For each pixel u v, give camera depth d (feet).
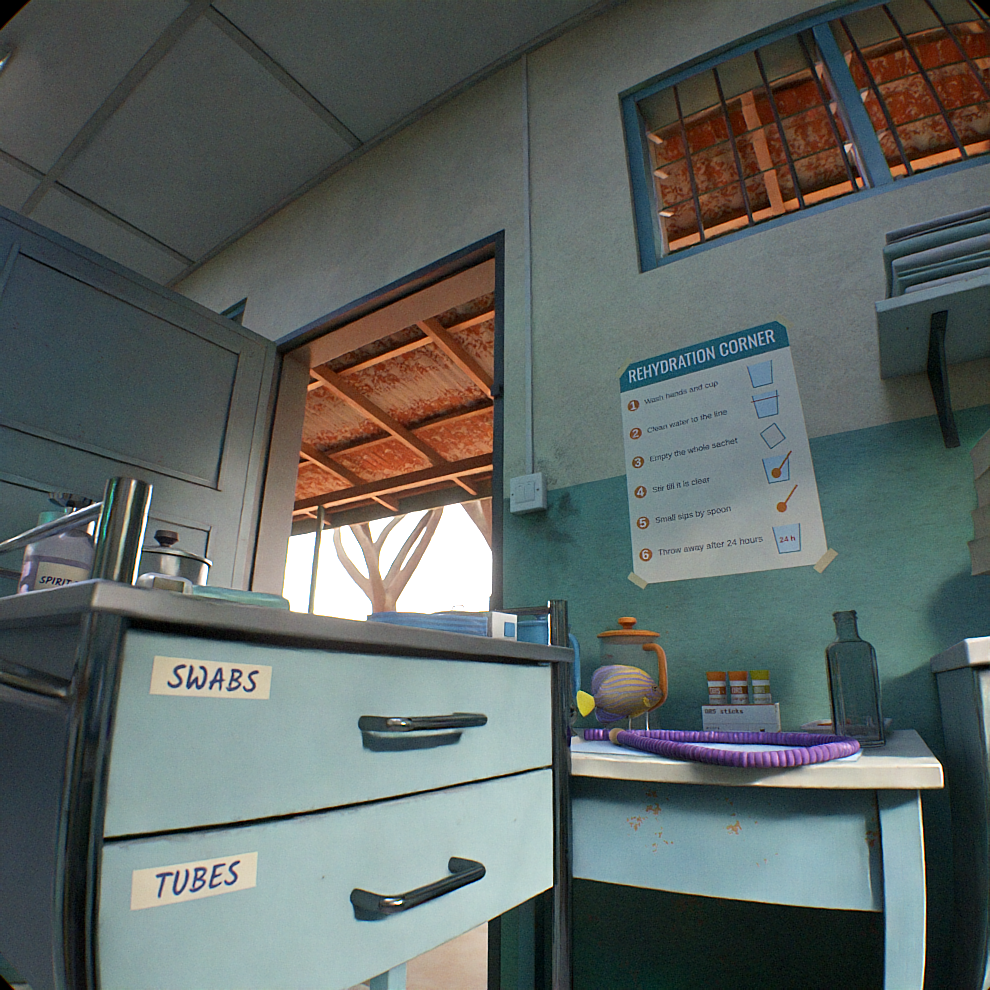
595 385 4.469
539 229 5.238
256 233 8.505
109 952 0.817
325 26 5.812
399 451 15.050
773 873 1.787
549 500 4.427
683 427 3.982
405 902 1.218
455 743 1.648
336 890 1.221
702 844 1.933
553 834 2.014
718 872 1.879
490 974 3.684
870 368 3.402
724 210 7.975
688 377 4.057
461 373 11.845
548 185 5.328
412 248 6.211
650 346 4.292
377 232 6.671
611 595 3.957
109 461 5.309
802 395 3.596
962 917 2.108
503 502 4.661
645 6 5.287
